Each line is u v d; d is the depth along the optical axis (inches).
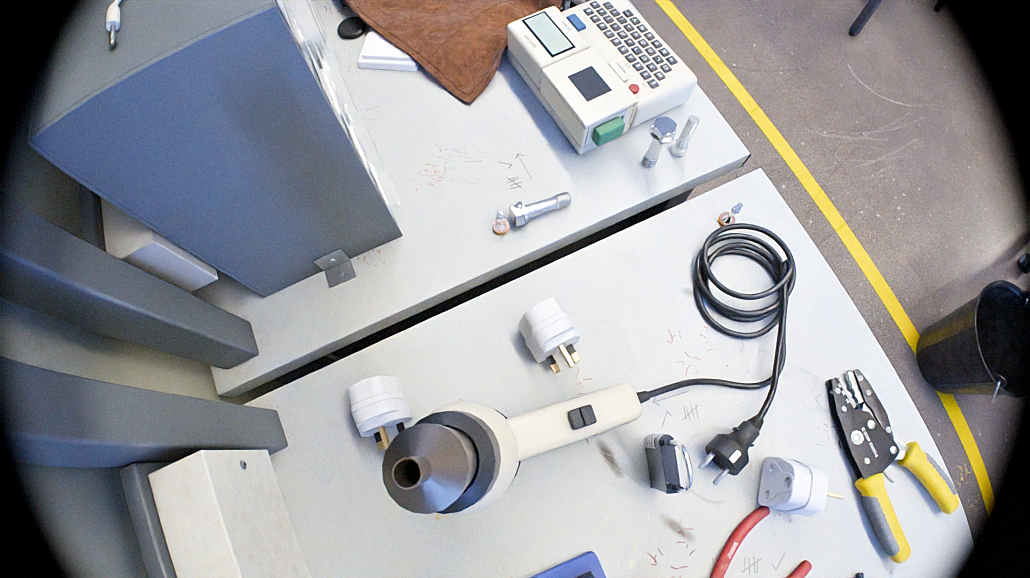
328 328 18.29
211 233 13.75
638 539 15.74
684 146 19.75
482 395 17.37
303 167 13.20
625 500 16.15
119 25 8.66
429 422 9.77
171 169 10.89
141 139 9.69
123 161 9.92
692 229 19.25
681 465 16.46
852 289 49.29
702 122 20.88
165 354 16.07
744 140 55.36
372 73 22.15
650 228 19.30
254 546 10.81
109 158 9.63
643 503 16.10
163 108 9.33
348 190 15.11
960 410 44.70
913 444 15.75
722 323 18.01
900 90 57.96
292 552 12.32
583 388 17.37
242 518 10.91
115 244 12.38
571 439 14.52
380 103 21.57
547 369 17.62
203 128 10.35
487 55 21.73
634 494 16.20
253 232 14.71
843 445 16.28
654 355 17.69
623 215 20.16
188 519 10.12
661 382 17.38
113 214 12.70
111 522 10.39
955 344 40.25
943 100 57.62
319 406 17.37
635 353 17.73
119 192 10.61
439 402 17.33
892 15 62.80
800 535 15.55
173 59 8.49
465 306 18.44
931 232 51.25
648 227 19.32
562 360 17.71
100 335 13.06
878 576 14.91
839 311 18.04
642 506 16.07
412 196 20.00
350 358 17.91
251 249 15.45
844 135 55.54
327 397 17.47
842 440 16.34
